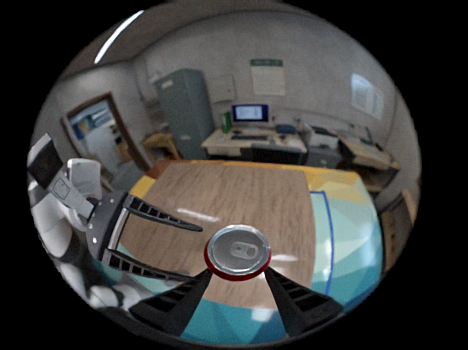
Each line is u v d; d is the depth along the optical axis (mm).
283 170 678
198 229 117
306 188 537
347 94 563
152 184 774
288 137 1193
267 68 824
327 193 475
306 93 898
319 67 513
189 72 842
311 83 757
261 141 1178
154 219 114
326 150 949
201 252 382
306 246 313
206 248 88
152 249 388
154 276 60
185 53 786
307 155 1037
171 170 868
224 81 1059
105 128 2320
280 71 801
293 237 364
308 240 330
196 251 387
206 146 1295
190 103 1077
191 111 1158
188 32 441
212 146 1271
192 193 649
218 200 586
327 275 166
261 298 187
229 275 61
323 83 668
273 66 775
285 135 1243
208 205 570
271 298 176
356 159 671
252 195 576
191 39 570
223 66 936
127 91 1105
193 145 1566
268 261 71
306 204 466
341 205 389
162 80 858
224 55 793
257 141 1188
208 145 1278
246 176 690
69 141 430
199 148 1580
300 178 601
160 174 857
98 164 106
